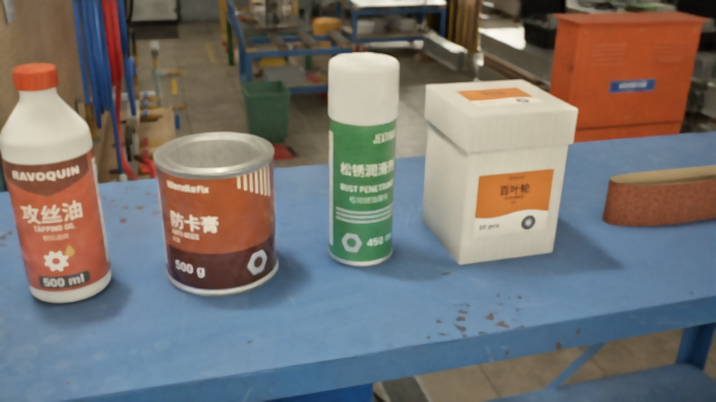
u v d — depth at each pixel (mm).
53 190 566
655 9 7268
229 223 603
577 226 775
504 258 703
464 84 727
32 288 612
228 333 578
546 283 661
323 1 10498
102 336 570
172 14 9769
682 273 682
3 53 981
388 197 669
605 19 3189
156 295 629
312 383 554
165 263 682
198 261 616
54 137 555
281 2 6533
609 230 767
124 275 660
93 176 596
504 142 644
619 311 619
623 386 1238
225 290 629
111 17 1657
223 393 534
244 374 533
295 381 549
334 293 638
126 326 584
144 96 2429
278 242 727
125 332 576
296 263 687
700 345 1284
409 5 8054
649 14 3358
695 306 644
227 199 594
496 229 685
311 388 556
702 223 787
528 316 609
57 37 1517
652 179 802
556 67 3332
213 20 10158
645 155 990
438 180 721
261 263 640
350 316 604
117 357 545
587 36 3143
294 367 543
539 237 705
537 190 680
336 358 551
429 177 745
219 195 590
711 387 1238
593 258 707
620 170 934
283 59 6804
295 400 2031
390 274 671
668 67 3334
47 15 1406
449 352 581
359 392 2086
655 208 771
